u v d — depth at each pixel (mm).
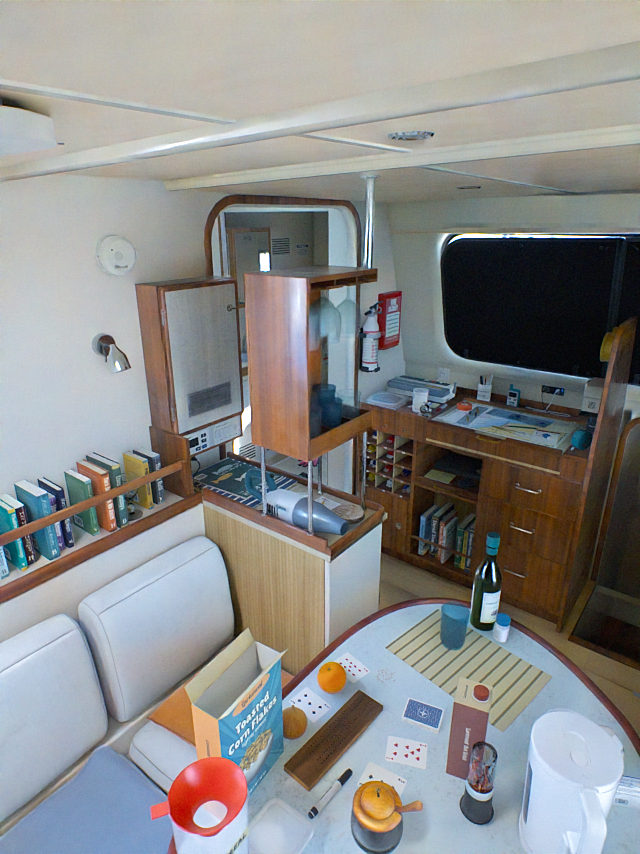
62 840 1294
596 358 2582
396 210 2743
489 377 2972
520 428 2573
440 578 2954
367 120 717
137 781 1404
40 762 1378
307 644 1746
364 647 1521
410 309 3020
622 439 2638
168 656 1664
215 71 562
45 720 1381
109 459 1681
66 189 1510
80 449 1716
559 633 2562
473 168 1348
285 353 1425
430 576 2971
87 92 631
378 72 584
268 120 782
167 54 504
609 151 1101
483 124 914
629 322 2203
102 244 1605
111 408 1771
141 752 1553
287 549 1673
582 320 2524
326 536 1664
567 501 2340
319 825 1078
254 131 805
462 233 2599
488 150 1120
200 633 1754
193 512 1856
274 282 1379
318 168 1379
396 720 1301
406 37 477
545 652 1500
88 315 1641
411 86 644
